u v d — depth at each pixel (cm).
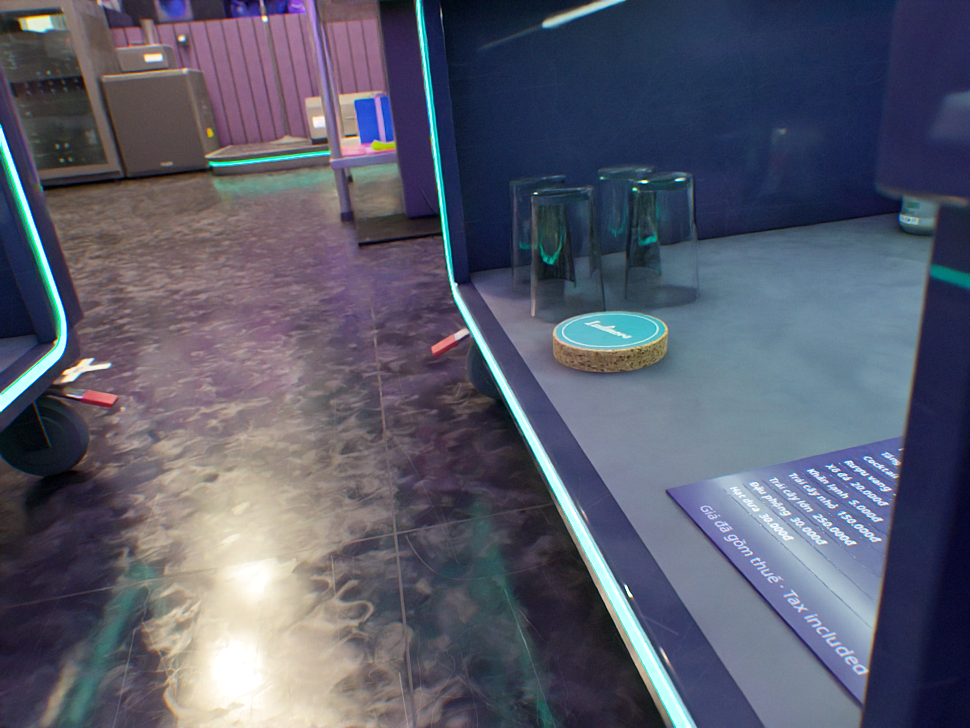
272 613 55.9
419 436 81.9
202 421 91.8
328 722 45.6
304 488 73.4
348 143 289.3
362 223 214.2
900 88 11.4
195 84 459.7
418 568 59.4
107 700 49.1
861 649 26.8
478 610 53.9
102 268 193.8
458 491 70.0
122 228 261.3
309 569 60.7
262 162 417.9
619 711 44.2
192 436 87.8
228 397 98.5
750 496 36.8
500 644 50.5
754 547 33.0
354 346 113.4
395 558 60.9
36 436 78.1
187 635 54.5
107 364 116.8
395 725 44.9
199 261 189.9
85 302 158.9
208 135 475.1
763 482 37.9
